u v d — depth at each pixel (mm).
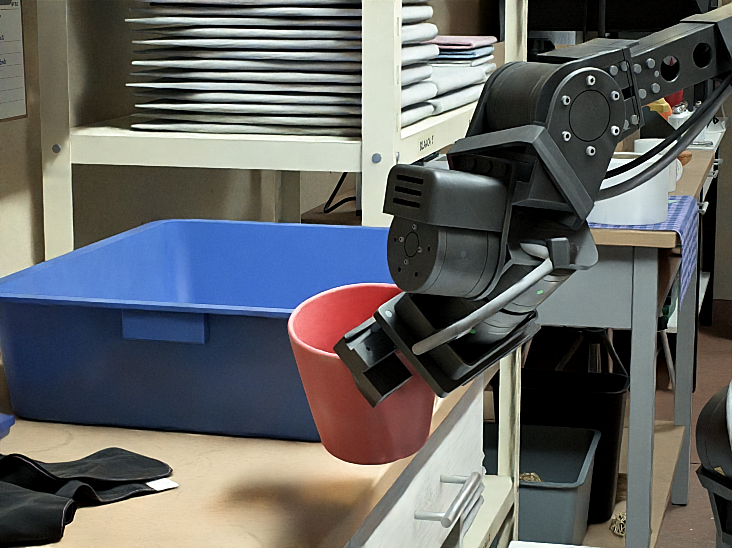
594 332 4348
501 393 2729
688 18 1098
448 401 1504
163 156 1846
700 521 3960
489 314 994
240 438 1357
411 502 1442
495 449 3296
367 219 1799
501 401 2732
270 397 1340
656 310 2800
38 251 1930
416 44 2040
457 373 1061
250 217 2686
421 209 981
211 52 1862
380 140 1781
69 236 1888
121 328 1358
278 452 1318
